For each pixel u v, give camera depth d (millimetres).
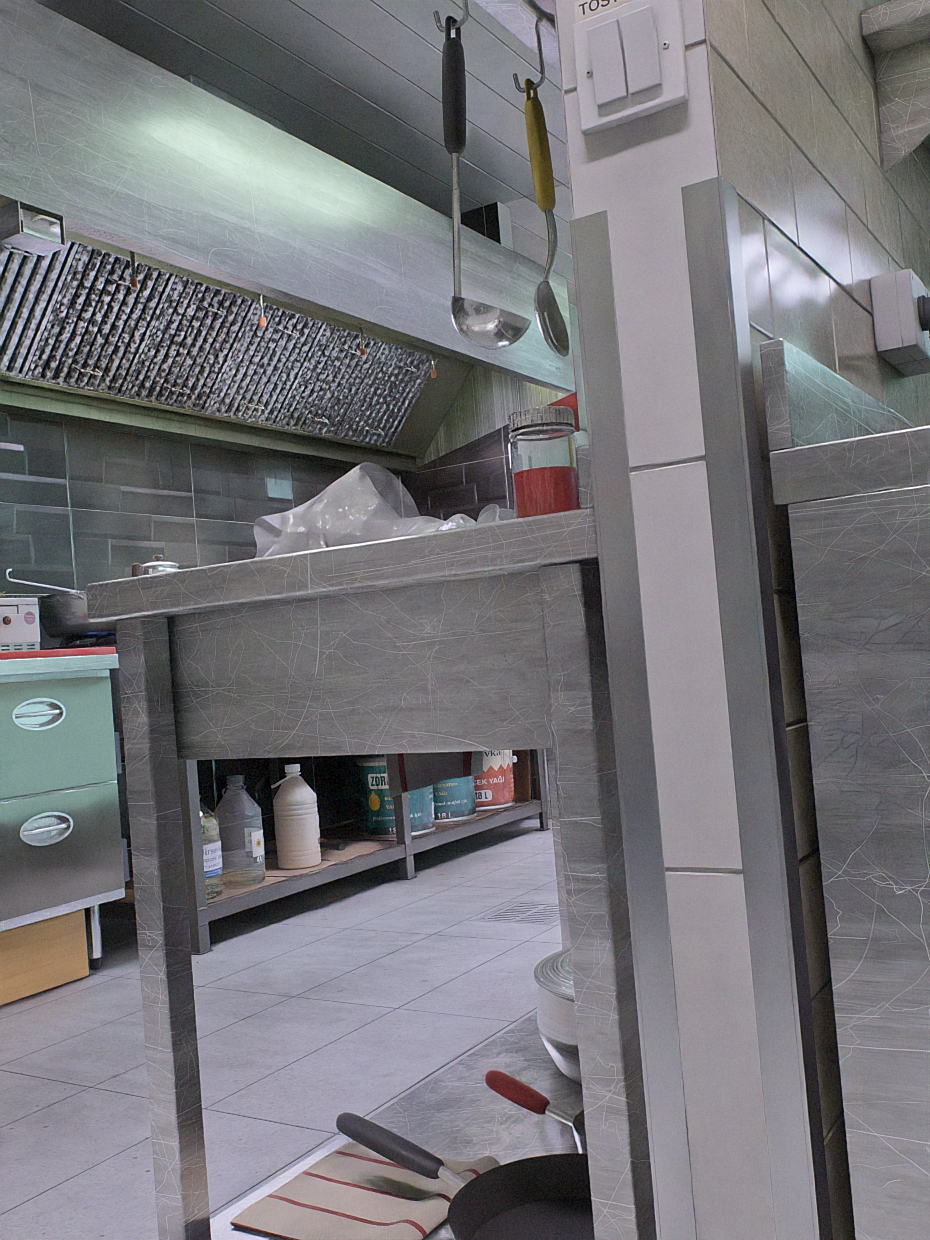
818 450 815
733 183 855
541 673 1002
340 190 3817
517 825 5195
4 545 3767
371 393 5055
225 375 4338
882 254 1315
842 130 1193
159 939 1190
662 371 855
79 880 3034
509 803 4875
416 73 4189
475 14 3836
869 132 1314
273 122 4425
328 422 4961
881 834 795
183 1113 1190
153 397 4144
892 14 1299
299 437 4927
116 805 3160
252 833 3520
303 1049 2356
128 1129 2007
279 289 3503
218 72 4070
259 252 3440
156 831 1194
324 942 3266
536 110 1298
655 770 860
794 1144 807
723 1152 836
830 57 1175
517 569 971
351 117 4484
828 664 812
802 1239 805
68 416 3928
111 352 3928
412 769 1810
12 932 2911
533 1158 1246
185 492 4484
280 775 4797
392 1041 2360
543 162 1293
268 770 4736
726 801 832
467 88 4330
